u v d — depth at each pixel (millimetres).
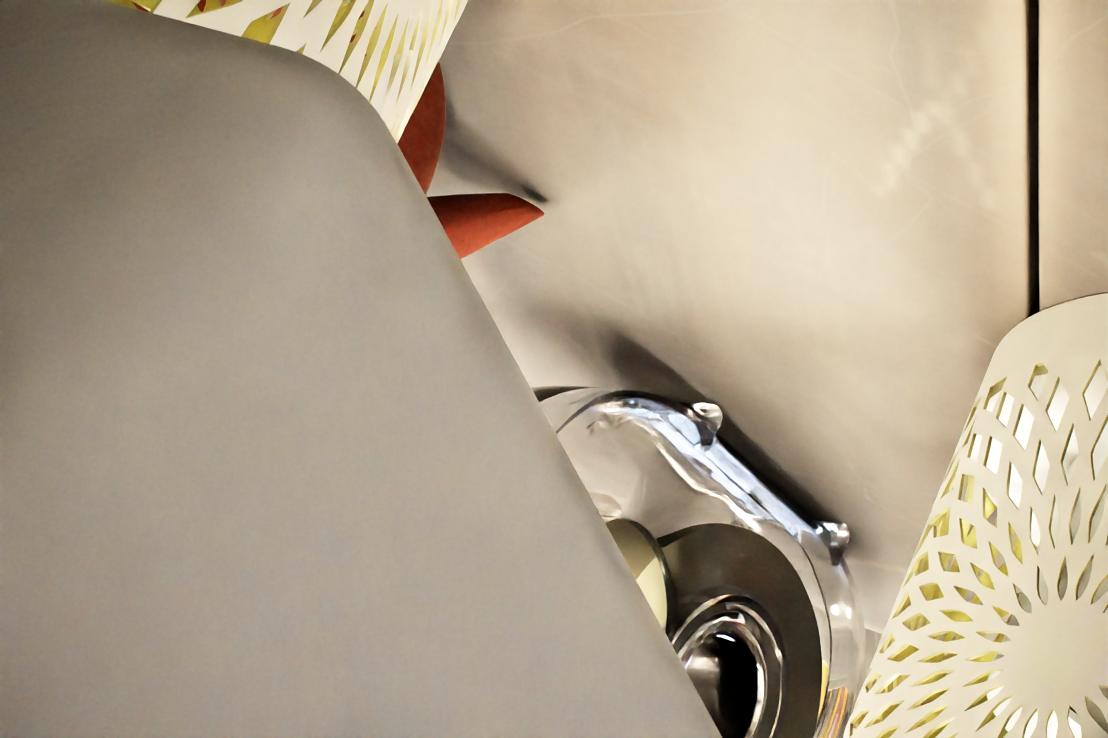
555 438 83
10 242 67
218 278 69
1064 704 305
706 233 369
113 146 71
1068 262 333
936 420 395
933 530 345
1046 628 312
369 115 76
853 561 466
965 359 372
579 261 395
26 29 80
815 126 328
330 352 72
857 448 417
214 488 68
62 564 63
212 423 68
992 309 354
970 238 338
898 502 431
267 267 70
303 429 71
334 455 72
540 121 358
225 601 68
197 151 71
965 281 350
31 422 63
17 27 81
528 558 80
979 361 370
